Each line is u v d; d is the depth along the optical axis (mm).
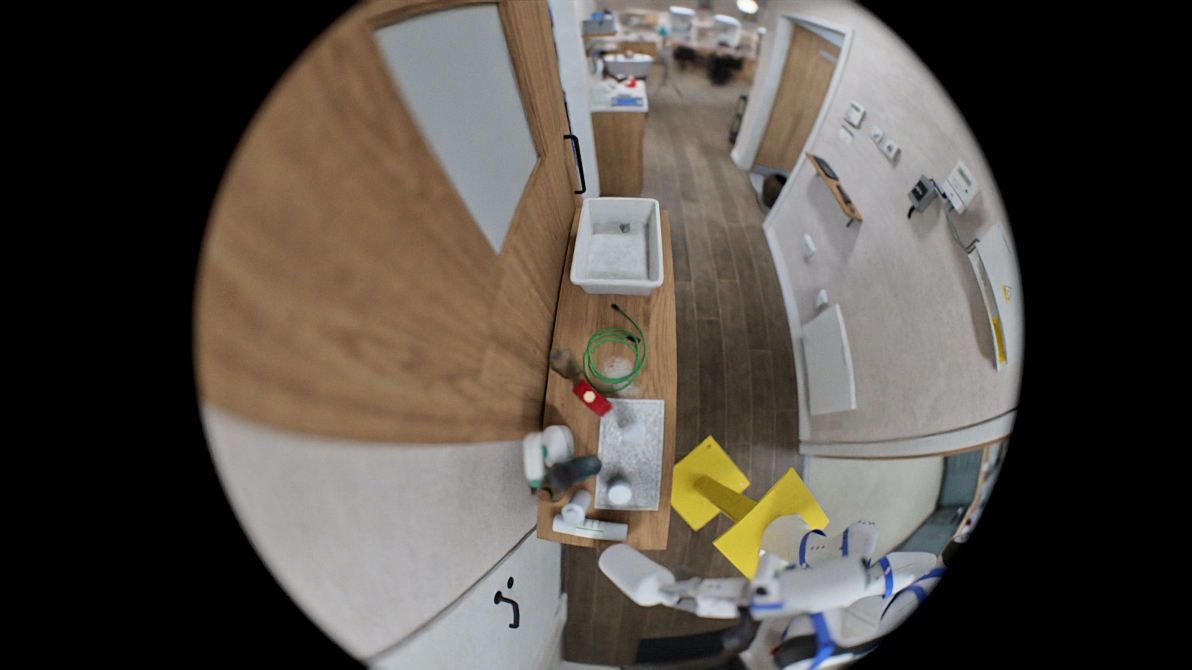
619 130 1585
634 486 602
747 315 1730
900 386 614
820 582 130
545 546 873
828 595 103
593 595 1087
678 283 1849
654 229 795
